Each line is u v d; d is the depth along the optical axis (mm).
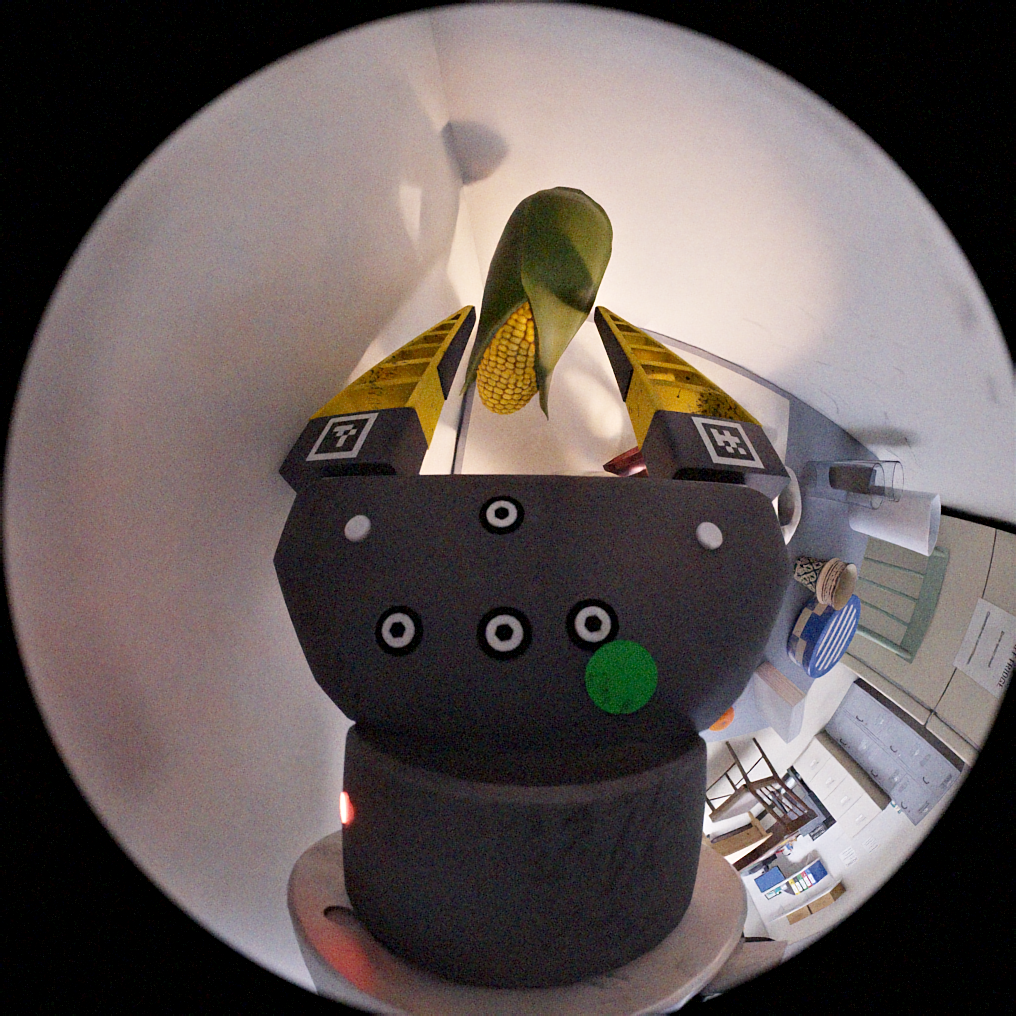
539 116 64
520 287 112
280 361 64
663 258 181
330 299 75
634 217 142
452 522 53
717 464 63
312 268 60
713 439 68
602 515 52
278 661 80
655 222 141
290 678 86
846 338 148
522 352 136
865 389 197
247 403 56
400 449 72
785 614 392
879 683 404
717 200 95
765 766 1530
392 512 54
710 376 326
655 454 77
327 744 107
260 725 63
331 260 66
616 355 106
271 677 74
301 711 90
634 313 291
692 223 127
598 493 55
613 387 330
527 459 345
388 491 57
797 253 100
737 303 200
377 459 67
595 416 336
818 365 222
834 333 155
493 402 164
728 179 72
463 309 133
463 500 55
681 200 109
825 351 190
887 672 387
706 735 438
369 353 115
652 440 78
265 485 71
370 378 96
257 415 62
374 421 76
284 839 50
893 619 415
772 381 323
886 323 88
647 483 57
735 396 330
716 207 101
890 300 65
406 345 107
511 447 342
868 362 152
